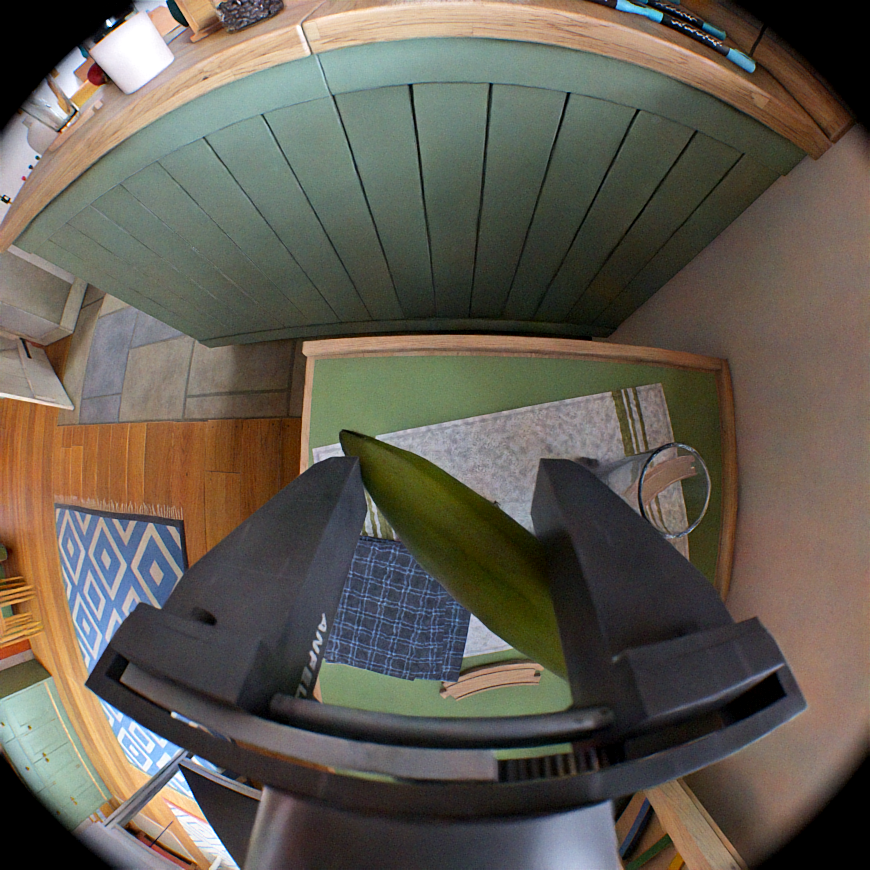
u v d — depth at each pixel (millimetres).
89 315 1157
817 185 138
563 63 163
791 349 266
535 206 407
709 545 393
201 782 688
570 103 214
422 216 440
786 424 287
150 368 1081
